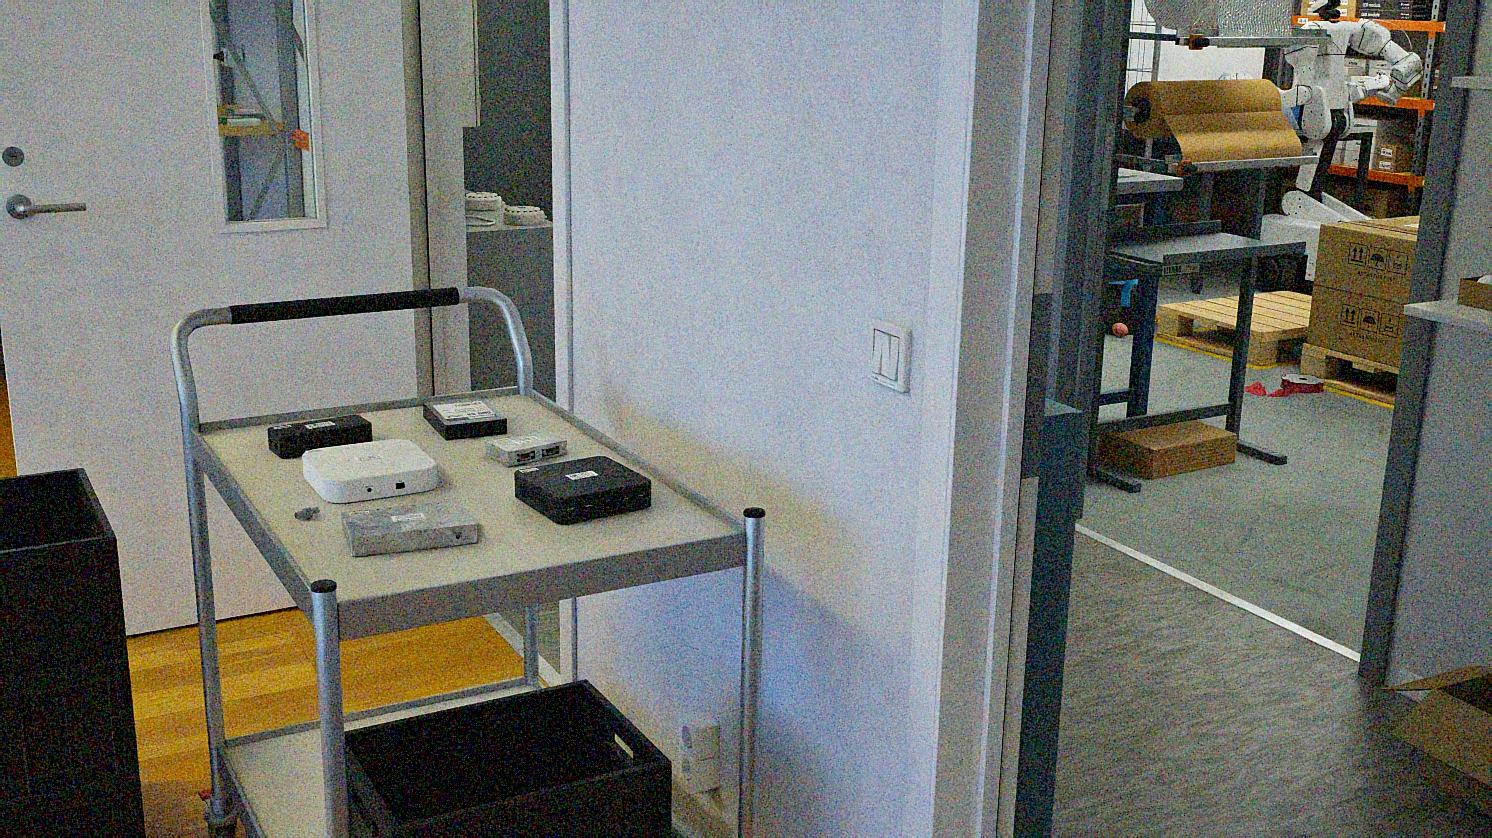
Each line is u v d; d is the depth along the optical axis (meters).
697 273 2.486
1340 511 4.675
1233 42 4.531
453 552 2.000
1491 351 3.189
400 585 1.890
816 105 2.117
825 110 2.099
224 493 2.262
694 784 2.619
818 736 2.319
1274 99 4.842
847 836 2.278
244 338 3.593
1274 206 9.156
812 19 2.101
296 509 2.146
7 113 3.238
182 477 3.601
